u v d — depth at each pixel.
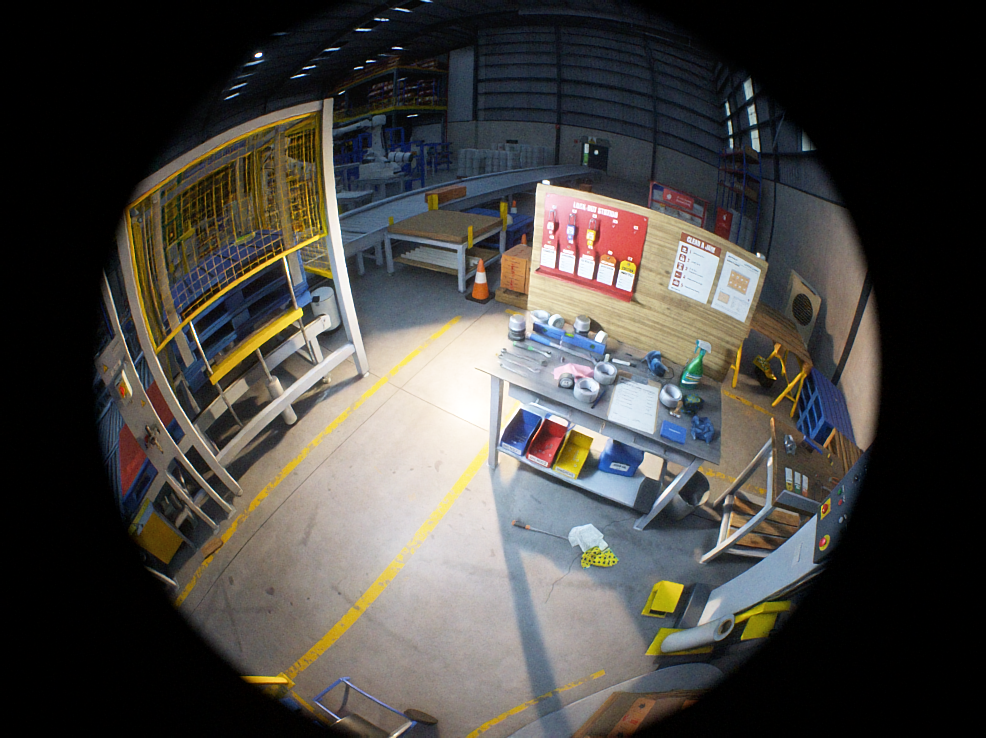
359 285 4.006
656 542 1.579
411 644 1.135
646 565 1.469
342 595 1.315
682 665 0.699
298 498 1.772
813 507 0.641
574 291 1.631
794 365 2.934
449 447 2.180
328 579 1.378
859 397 1.108
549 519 1.776
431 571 1.513
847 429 1.185
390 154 6.533
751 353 3.084
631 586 1.377
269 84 8.423
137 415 0.707
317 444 2.128
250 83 6.239
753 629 0.393
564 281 1.548
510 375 1.468
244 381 1.820
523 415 2.018
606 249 1.402
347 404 2.443
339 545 1.569
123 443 0.831
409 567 1.521
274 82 8.663
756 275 1.006
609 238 1.362
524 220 4.835
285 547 1.474
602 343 1.576
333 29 5.132
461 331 3.201
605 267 1.436
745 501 1.431
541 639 1.181
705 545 1.476
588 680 0.886
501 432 2.037
